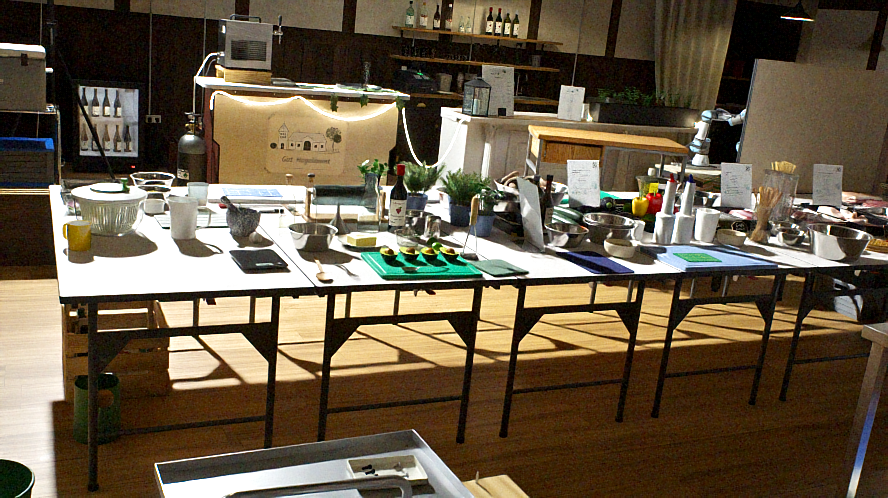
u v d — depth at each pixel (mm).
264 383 3875
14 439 3187
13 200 4955
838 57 11273
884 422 4163
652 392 4229
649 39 10557
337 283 2987
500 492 2103
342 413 3666
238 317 4644
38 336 4125
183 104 8459
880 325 2612
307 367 4095
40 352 3951
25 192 5020
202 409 3571
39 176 5516
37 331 4182
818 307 5982
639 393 4200
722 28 10660
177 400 3626
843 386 4571
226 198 3426
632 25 10398
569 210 4194
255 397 3729
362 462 1818
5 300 4536
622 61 10479
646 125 7880
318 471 1780
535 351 4606
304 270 3094
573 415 3881
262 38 6126
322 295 3024
